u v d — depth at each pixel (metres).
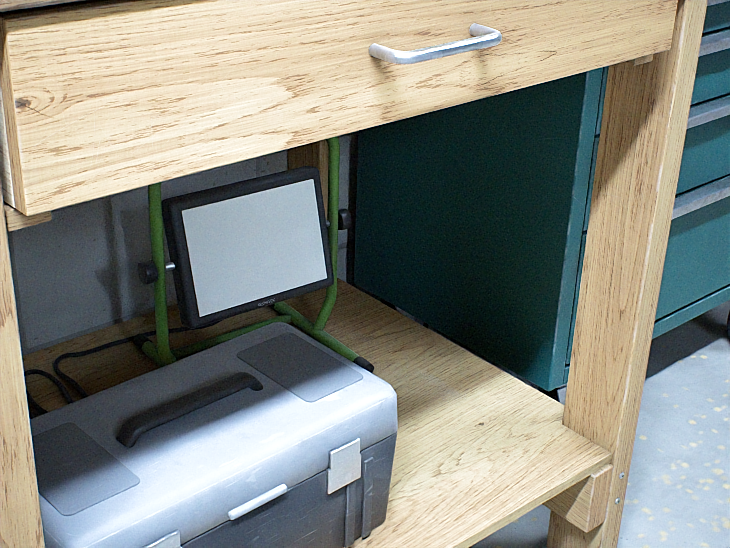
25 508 0.823
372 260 1.872
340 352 1.584
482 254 1.666
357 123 0.882
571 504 1.436
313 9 0.813
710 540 1.580
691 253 1.773
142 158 0.761
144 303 1.689
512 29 0.964
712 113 1.617
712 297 1.874
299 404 1.161
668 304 1.782
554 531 1.532
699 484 1.695
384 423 1.198
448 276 1.737
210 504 1.054
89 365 1.555
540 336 1.620
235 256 1.467
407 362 1.590
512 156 1.566
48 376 1.518
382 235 1.833
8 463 0.799
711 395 1.920
